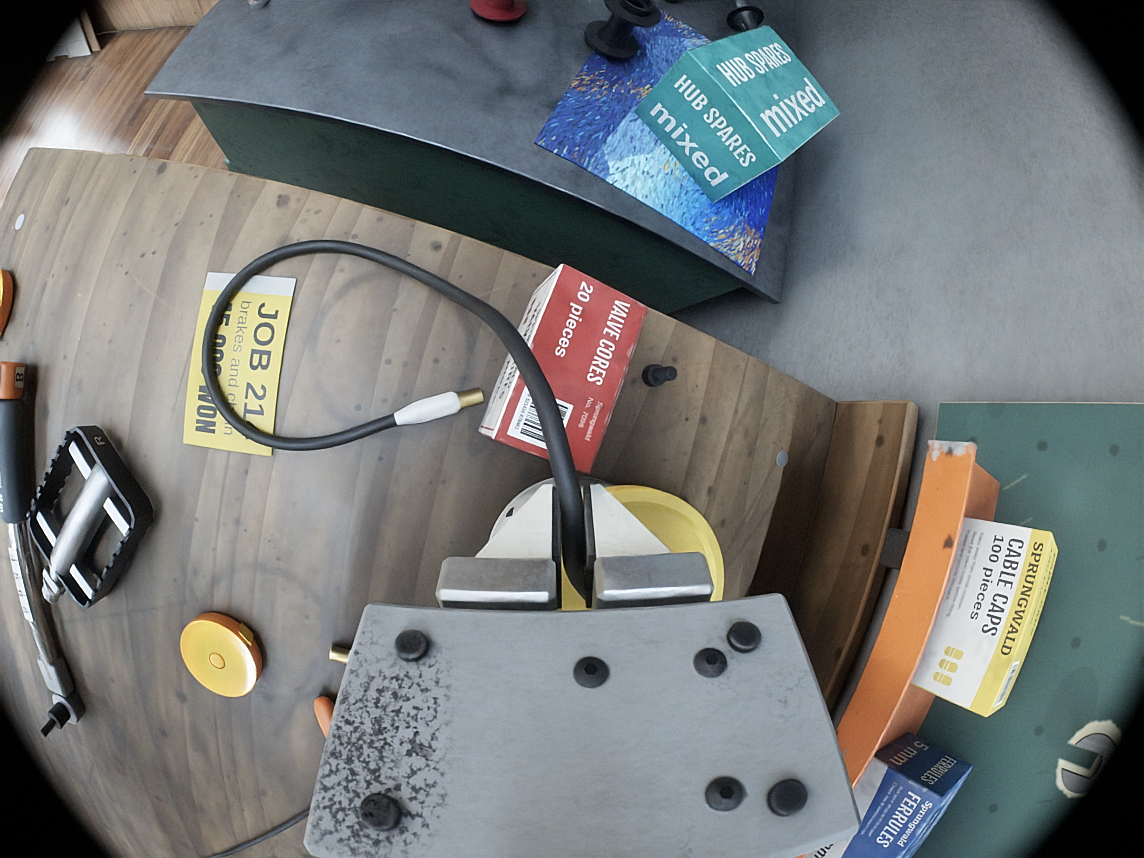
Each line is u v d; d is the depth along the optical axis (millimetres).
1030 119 151
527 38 320
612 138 347
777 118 288
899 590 142
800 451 295
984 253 213
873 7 310
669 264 457
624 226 405
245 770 169
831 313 368
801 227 431
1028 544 108
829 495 292
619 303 190
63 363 134
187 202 161
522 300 227
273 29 237
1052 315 158
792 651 64
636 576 87
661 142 364
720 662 63
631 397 248
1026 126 157
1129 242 91
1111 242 106
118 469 144
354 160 372
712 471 268
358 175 403
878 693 130
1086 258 128
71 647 126
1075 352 141
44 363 127
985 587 121
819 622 260
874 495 253
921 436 253
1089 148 105
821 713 53
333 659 188
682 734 54
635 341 193
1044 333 165
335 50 263
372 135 323
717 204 384
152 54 650
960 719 138
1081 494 116
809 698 56
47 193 112
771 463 285
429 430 213
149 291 157
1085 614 93
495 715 57
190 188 161
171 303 163
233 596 177
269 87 247
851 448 284
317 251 189
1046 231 158
